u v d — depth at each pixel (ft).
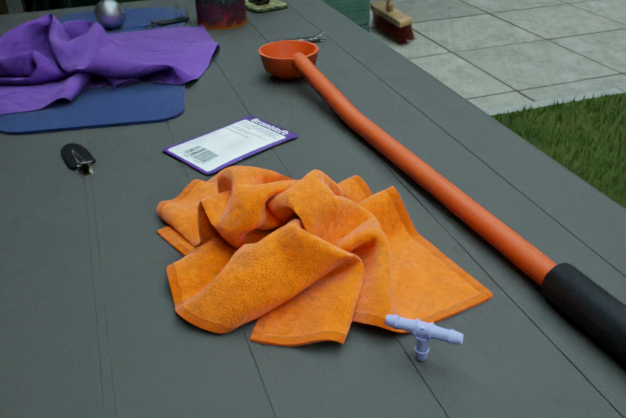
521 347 1.255
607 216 1.650
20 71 2.486
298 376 1.200
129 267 1.498
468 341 1.271
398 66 2.640
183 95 2.375
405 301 1.366
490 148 1.990
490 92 7.451
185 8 3.483
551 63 8.256
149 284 1.442
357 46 2.873
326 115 2.227
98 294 1.411
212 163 1.912
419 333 1.184
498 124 2.140
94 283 1.444
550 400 1.142
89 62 2.357
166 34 3.021
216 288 1.299
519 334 1.286
